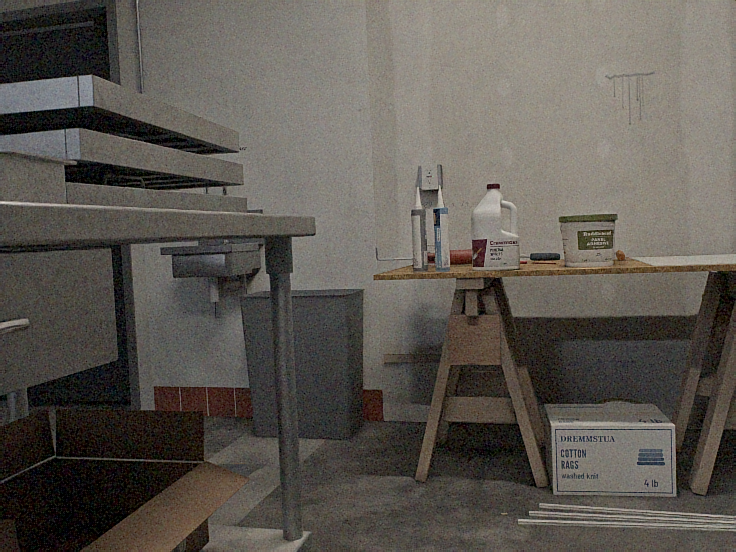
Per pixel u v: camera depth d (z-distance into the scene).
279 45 3.224
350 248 3.199
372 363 3.207
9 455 1.306
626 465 2.187
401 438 2.922
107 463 1.400
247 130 3.292
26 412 1.517
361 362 3.094
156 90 3.401
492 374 2.817
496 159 3.007
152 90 3.406
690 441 2.708
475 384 2.838
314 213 3.233
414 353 3.156
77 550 1.340
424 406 3.160
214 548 1.331
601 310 2.936
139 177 1.176
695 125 2.797
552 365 3.003
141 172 1.118
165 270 3.451
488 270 2.230
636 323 2.904
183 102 3.368
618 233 2.899
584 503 2.149
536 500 2.190
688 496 2.166
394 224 3.142
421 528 2.020
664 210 2.848
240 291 3.354
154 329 3.489
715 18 2.754
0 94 0.925
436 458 2.643
